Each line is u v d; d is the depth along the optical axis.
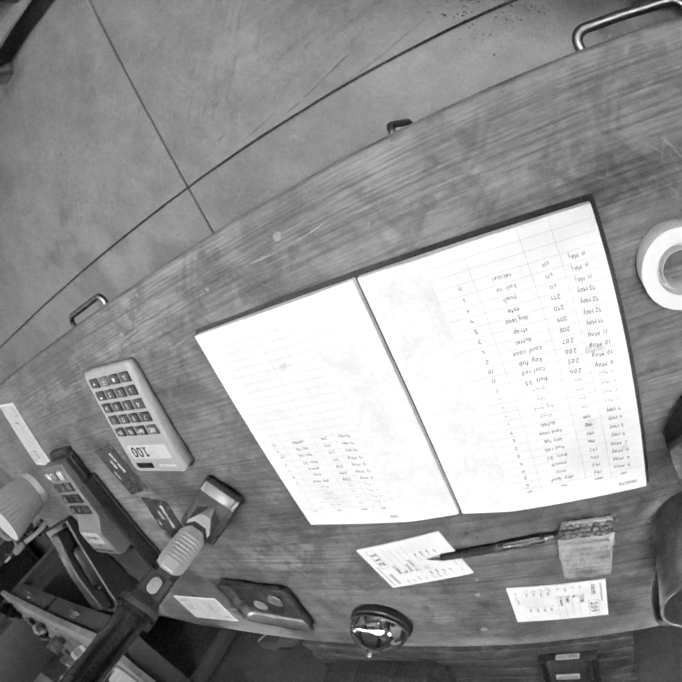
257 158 1.317
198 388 0.474
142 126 1.393
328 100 1.168
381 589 0.536
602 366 0.303
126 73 1.321
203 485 0.522
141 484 0.616
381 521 0.452
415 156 0.296
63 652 2.715
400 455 0.405
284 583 0.609
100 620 1.932
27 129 1.573
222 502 0.519
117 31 1.250
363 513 0.456
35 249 1.872
